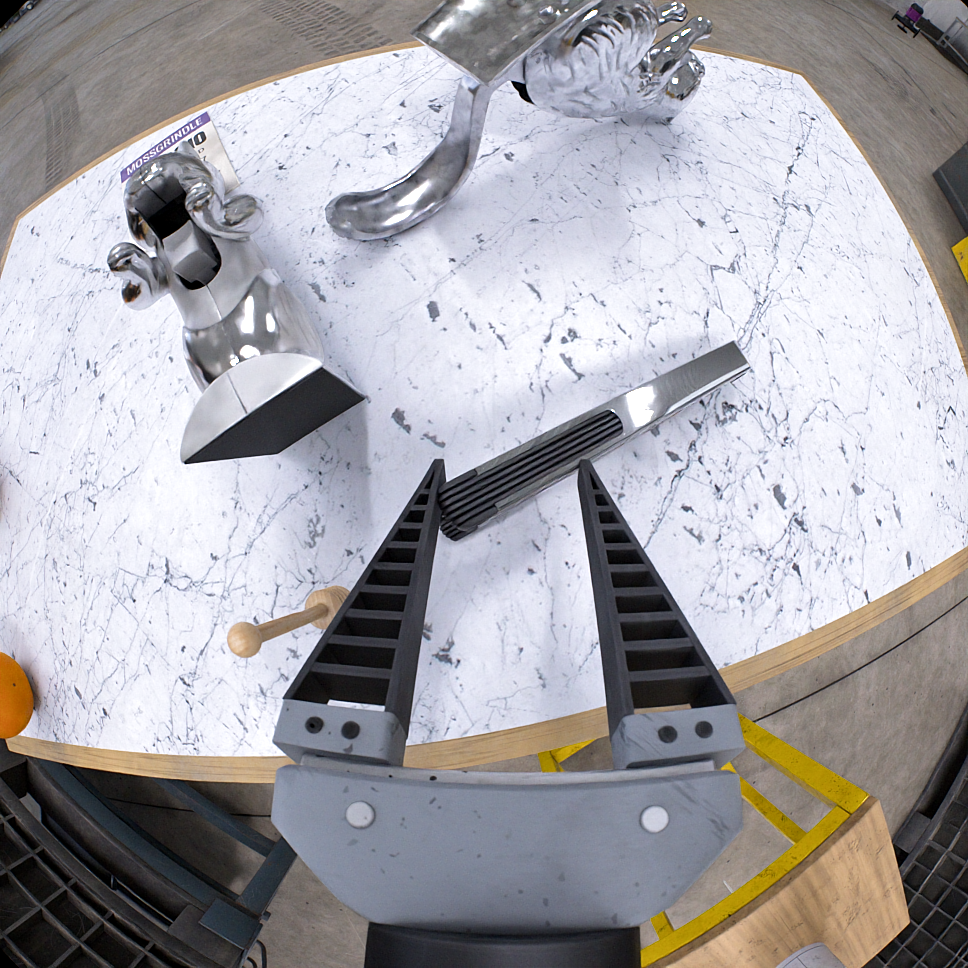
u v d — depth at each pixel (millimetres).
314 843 67
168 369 249
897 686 1057
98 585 232
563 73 176
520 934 55
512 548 243
